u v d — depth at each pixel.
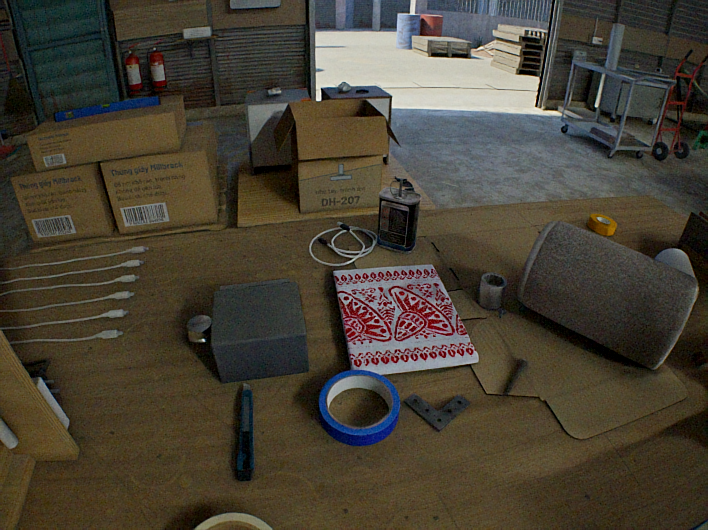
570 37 4.733
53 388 0.506
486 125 4.341
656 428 0.468
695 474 0.406
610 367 0.557
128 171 1.985
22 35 3.361
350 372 0.529
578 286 0.547
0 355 0.318
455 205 2.713
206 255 0.786
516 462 0.446
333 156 2.106
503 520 0.389
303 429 0.484
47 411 0.380
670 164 3.739
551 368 0.560
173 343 0.593
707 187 3.296
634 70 4.505
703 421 0.468
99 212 2.057
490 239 0.847
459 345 0.580
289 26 4.150
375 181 2.348
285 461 0.448
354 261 0.773
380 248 0.810
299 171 2.214
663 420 0.477
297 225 0.885
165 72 4.132
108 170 1.951
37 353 0.556
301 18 4.061
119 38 3.719
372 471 0.441
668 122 5.435
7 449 0.386
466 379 0.551
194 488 0.413
